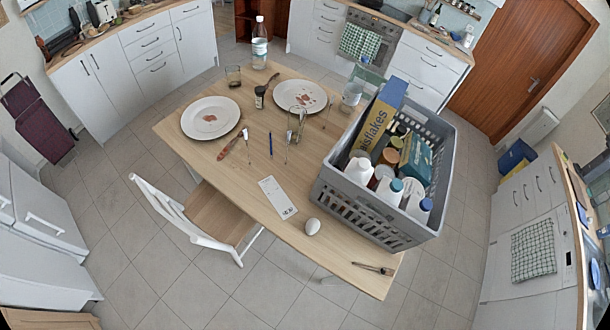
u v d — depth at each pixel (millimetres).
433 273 1251
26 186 631
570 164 898
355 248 613
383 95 582
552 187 903
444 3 1610
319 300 1107
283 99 946
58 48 829
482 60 1804
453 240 1415
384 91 596
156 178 1403
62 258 674
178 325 883
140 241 1120
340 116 942
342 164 776
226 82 987
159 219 1236
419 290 1175
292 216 650
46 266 506
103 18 1044
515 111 1844
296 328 993
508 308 772
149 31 1325
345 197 546
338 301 1113
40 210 667
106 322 748
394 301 1128
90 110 1192
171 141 746
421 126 770
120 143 1519
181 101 1899
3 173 451
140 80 1512
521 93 1680
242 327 955
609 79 657
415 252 1340
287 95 971
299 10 2093
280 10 2559
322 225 645
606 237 482
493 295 966
